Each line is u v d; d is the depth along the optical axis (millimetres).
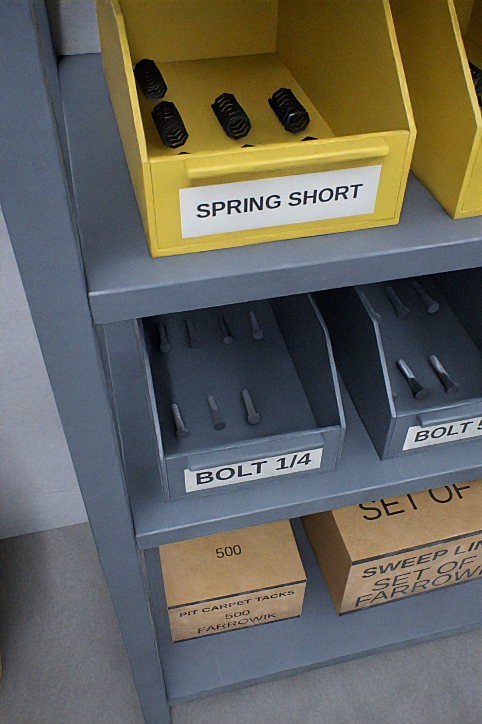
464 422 562
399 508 799
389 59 366
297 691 883
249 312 690
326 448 540
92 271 364
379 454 574
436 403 614
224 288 370
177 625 791
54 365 380
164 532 528
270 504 544
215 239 374
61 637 928
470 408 541
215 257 374
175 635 809
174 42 535
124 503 488
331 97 458
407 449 571
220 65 542
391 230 394
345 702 874
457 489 818
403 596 859
